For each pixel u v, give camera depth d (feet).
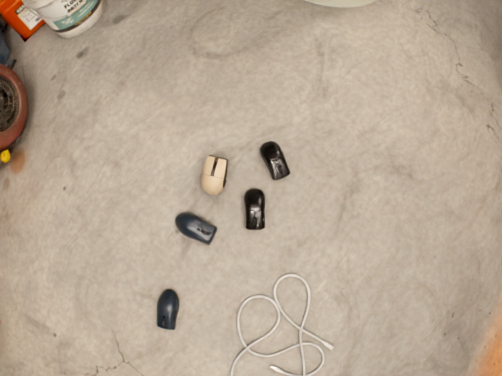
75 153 3.264
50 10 2.860
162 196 3.153
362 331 2.867
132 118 3.318
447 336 2.802
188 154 3.226
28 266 3.030
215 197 3.141
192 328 2.911
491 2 3.722
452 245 2.993
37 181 3.217
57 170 3.234
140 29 3.557
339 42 3.453
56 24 3.193
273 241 3.054
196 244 3.062
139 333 2.901
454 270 2.942
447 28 3.533
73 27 3.390
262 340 2.879
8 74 2.789
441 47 3.461
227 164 2.998
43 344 2.852
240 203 3.126
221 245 3.056
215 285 2.987
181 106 3.327
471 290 2.887
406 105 3.293
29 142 3.317
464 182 3.118
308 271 2.995
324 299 2.941
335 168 3.172
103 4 3.614
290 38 3.467
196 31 3.515
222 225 3.091
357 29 3.494
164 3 3.633
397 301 2.910
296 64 3.397
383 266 2.982
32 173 3.238
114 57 3.487
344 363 2.808
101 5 3.552
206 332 2.902
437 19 3.562
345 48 3.437
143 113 3.325
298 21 3.518
